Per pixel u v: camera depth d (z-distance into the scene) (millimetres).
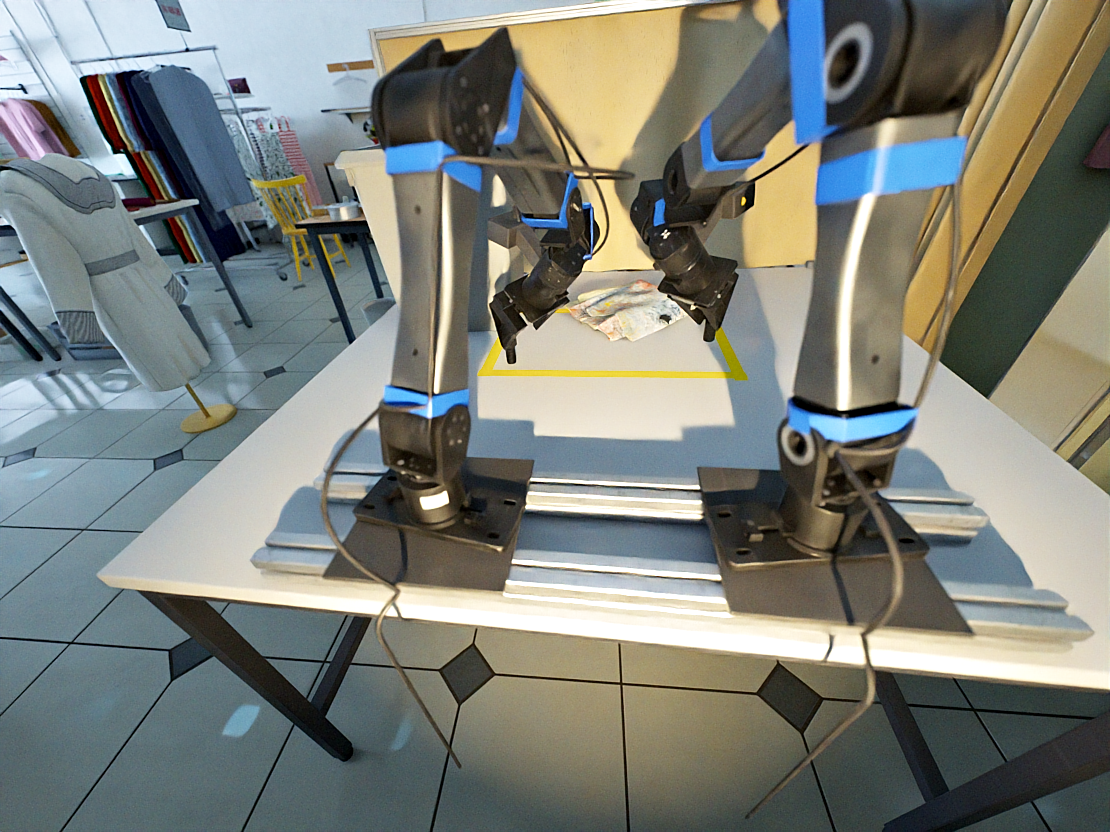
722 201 572
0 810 921
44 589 1379
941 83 252
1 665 1183
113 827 886
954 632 338
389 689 1068
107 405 2332
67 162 1477
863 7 244
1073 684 364
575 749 943
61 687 1124
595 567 415
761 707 985
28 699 1104
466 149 335
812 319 335
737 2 910
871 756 900
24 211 1383
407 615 451
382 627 1201
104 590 1360
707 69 987
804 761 403
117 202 1696
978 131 1100
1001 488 512
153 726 1034
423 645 1152
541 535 499
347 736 991
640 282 1035
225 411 2178
